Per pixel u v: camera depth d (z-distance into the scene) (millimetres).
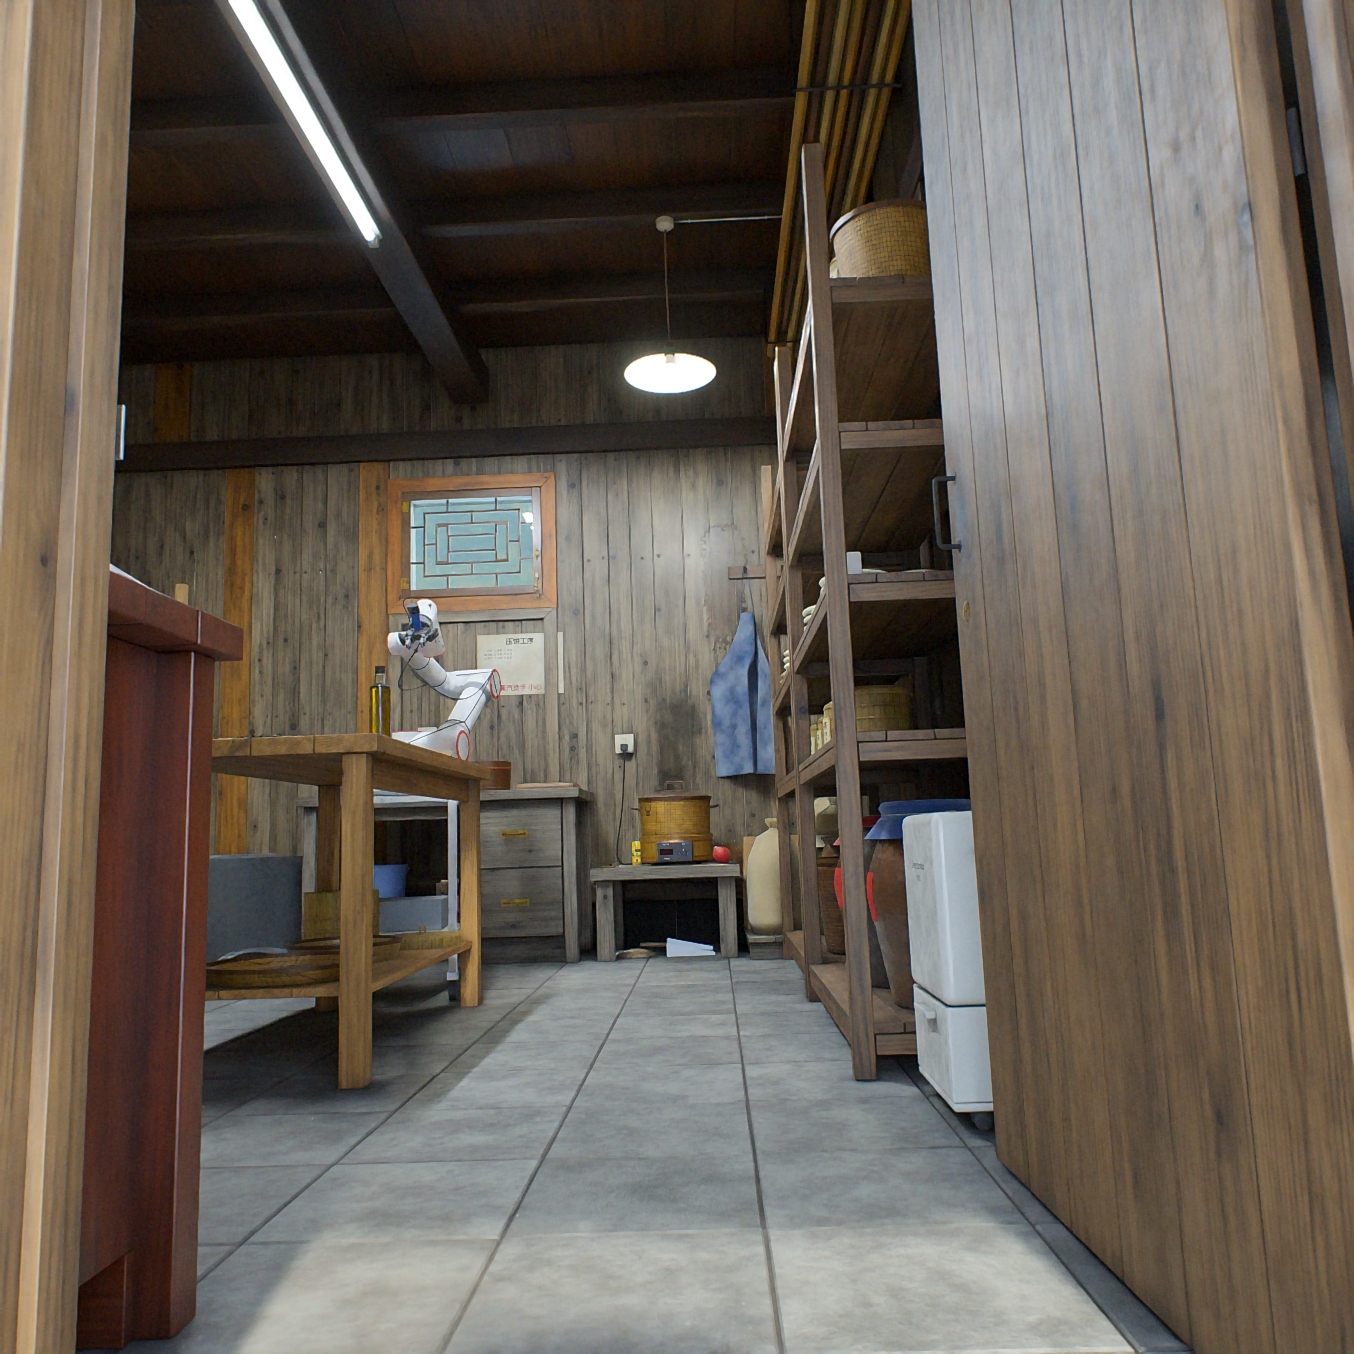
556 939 4506
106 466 811
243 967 2636
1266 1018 847
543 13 3306
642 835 4798
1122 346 1069
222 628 1243
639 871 4483
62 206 767
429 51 3447
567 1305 1160
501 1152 1747
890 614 2657
